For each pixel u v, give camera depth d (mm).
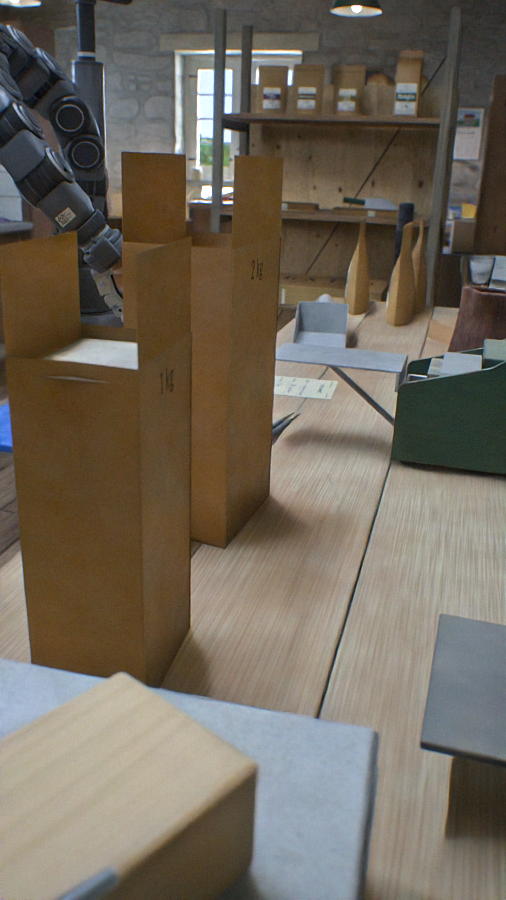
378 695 518
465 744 393
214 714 354
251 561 685
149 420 439
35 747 261
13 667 380
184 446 517
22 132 770
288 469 891
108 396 423
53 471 448
